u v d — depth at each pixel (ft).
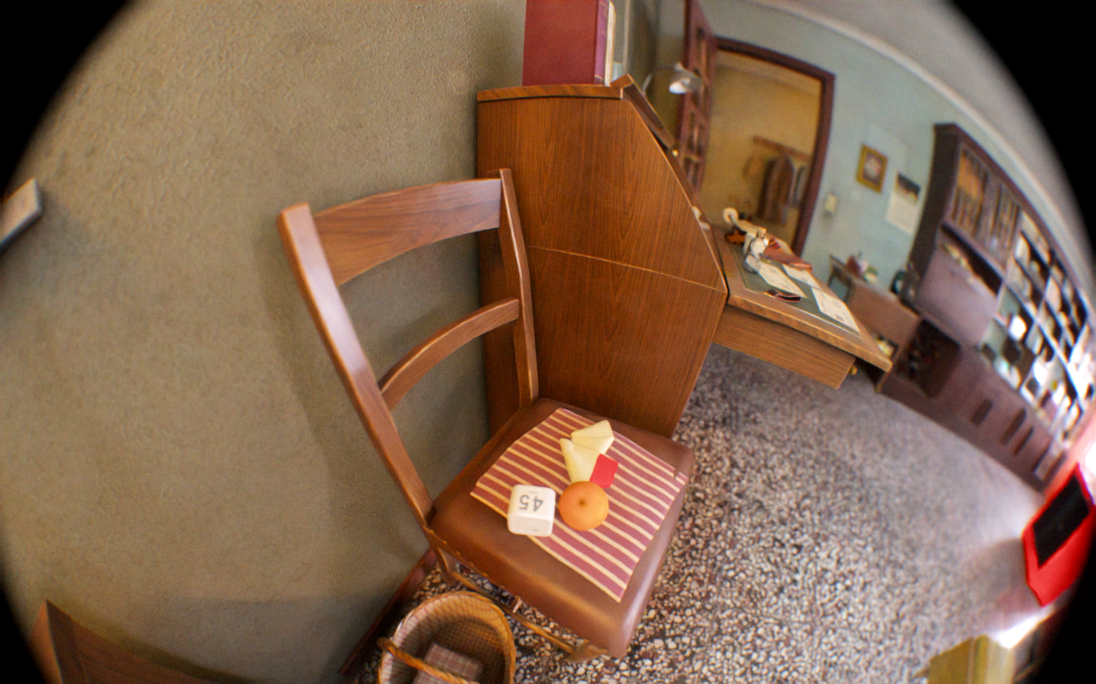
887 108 2.296
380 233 1.099
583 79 1.161
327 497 1.434
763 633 2.106
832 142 3.776
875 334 5.124
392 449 1.268
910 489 3.102
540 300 2.026
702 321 1.648
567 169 1.459
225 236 0.646
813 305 1.600
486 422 3.030
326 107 0.729
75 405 0.247
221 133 0.448
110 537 0.341
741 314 1.578
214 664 0.675
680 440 4.061
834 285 5.674
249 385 0.914
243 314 0.816
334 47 0.575
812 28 2.067
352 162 0.971
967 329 3.097
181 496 0.667
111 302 0.330
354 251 1.011
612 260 1.677
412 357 1.363
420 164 1.297
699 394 4.812
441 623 2.204
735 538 2.954
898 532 2.584
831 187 4.437
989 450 3.179
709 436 4.125
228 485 0.877
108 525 0.342
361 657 1.871
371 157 1.038
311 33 0.458
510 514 1.340
